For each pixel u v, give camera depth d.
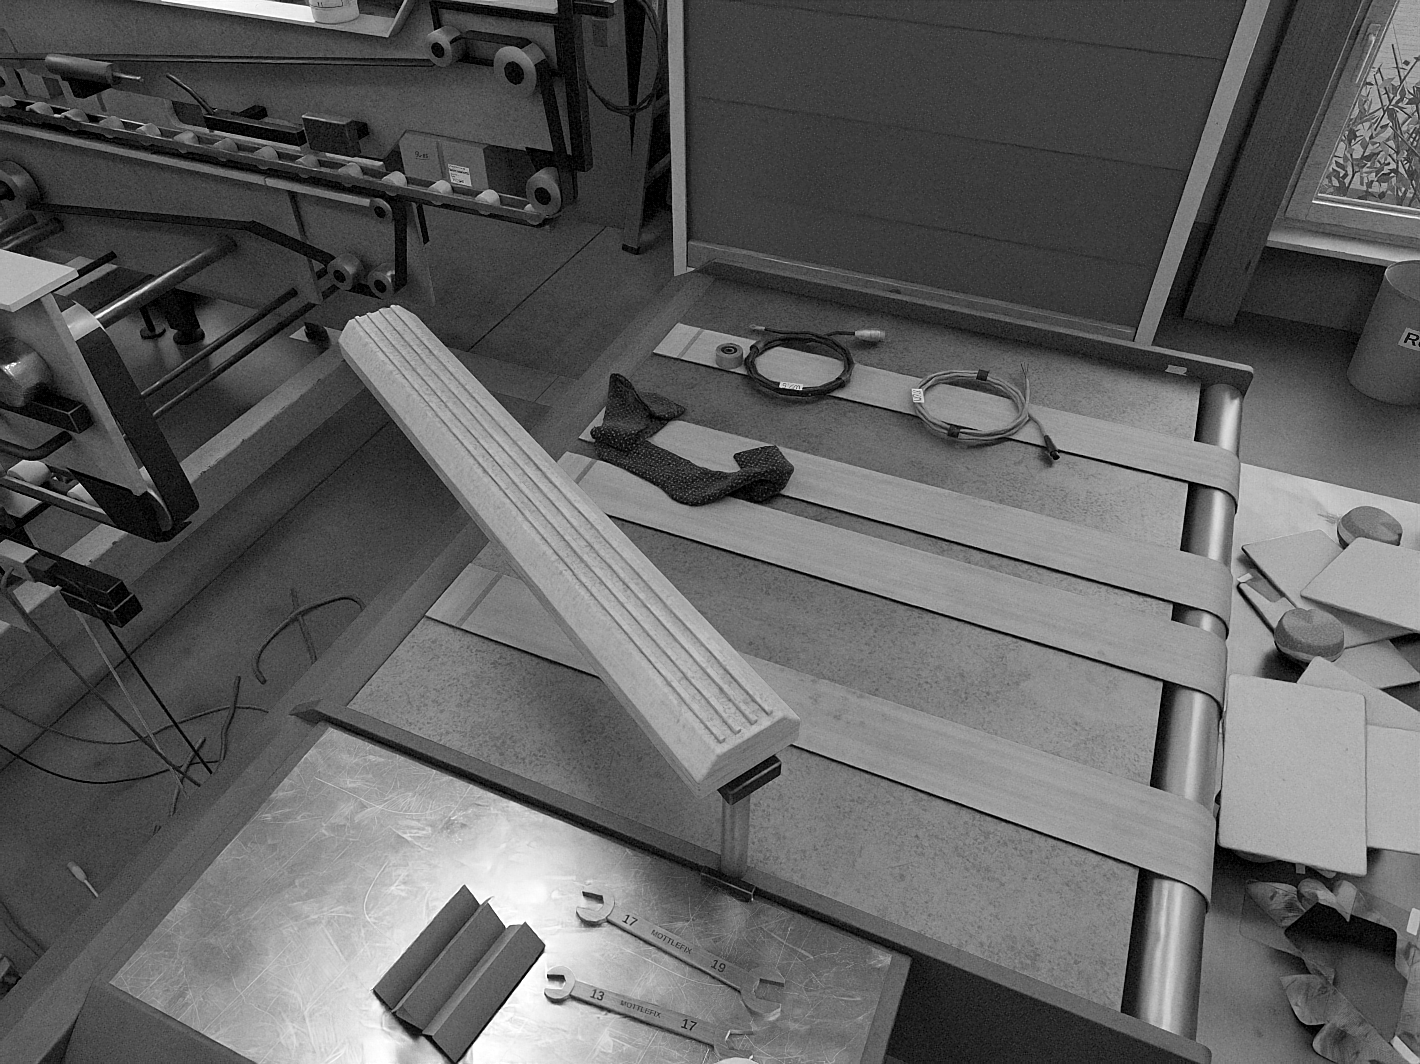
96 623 2.445
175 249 2.593
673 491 1.555
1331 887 1.210
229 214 2.428
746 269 2.036
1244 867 1.239
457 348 3.346
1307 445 2.944
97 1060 0.972
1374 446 2.939
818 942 1.015
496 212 2.016
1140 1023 0.947
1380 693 1.237
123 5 2.151
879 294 1.953
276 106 2.156
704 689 0.907
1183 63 2.573
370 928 1.027
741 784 0.903
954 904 1.071
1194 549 1.483
